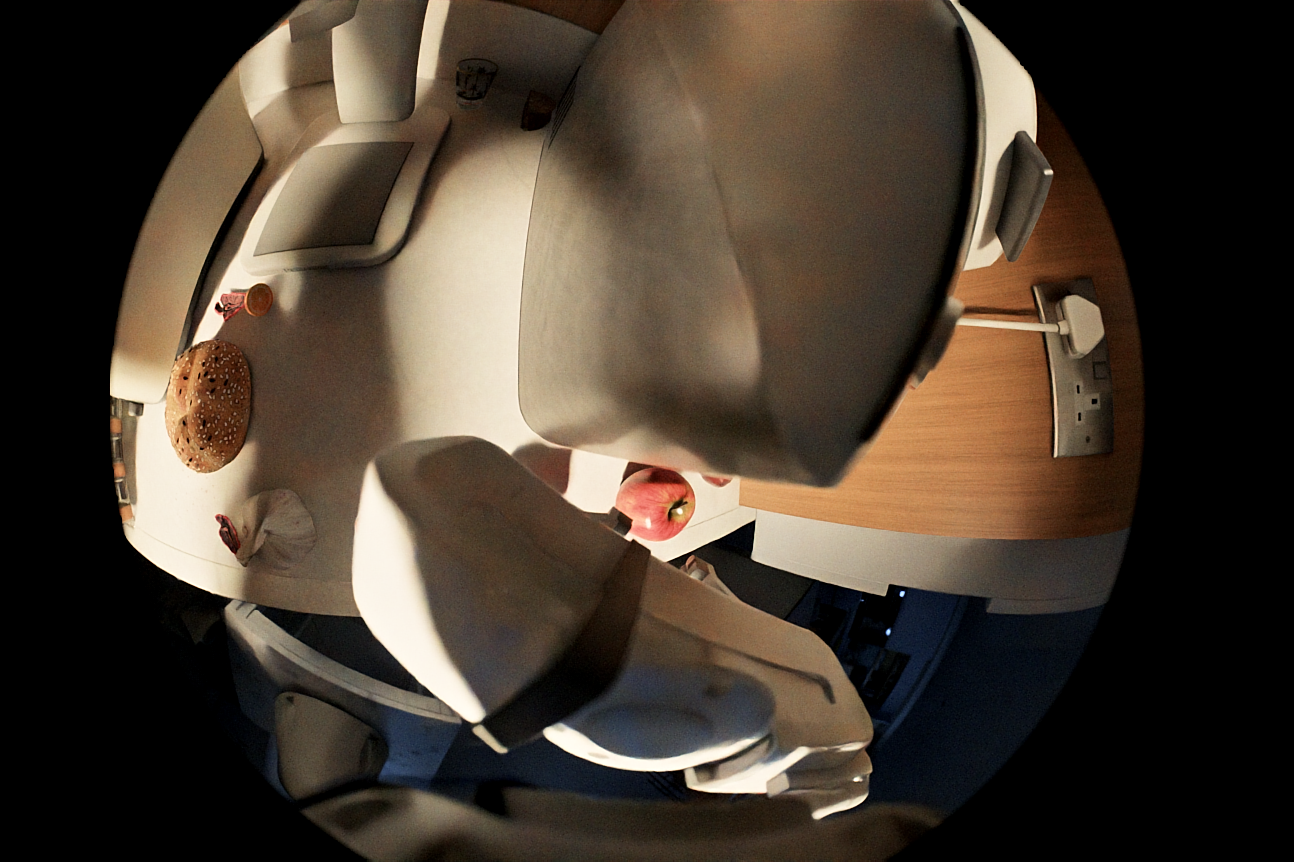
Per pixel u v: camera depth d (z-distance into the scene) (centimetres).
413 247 15.1
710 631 6.4
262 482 7.5
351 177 9.6
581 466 22.6
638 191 5.4
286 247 7.3
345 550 11.1
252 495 6.6
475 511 6.4
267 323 7.9
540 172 16.8
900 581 17.1
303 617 26.6
